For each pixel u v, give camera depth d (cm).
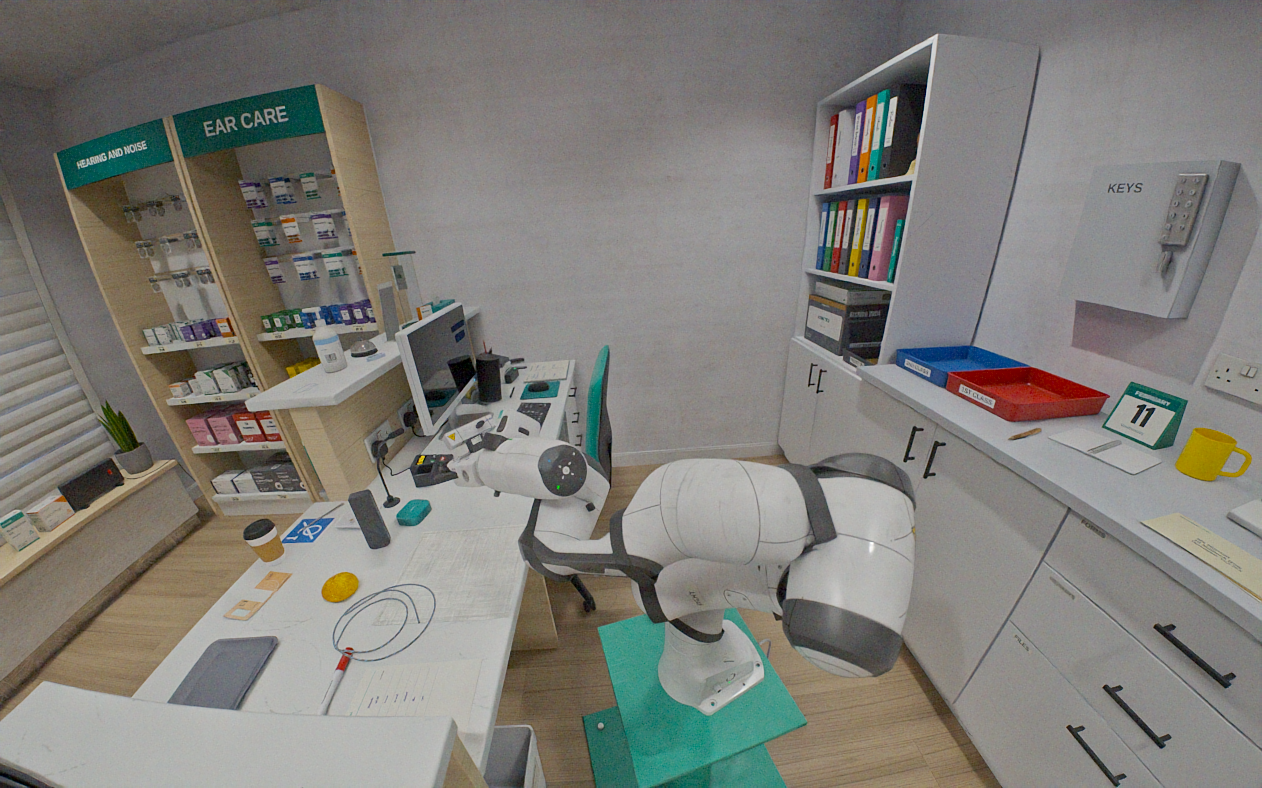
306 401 94.7
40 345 150.9
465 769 46.8
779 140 183.5
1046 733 77.2
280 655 66.1
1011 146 117.9
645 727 71.5
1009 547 88.7
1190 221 72.8
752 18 161.7
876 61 170.2
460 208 188.5
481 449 63.5
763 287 213.6
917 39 155.1
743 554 35.6
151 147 137.4
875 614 31.1
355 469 112.1
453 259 198.4
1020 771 82.8
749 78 171.9
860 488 36.8
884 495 36.1
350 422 111.4
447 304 183.7
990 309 138.9
